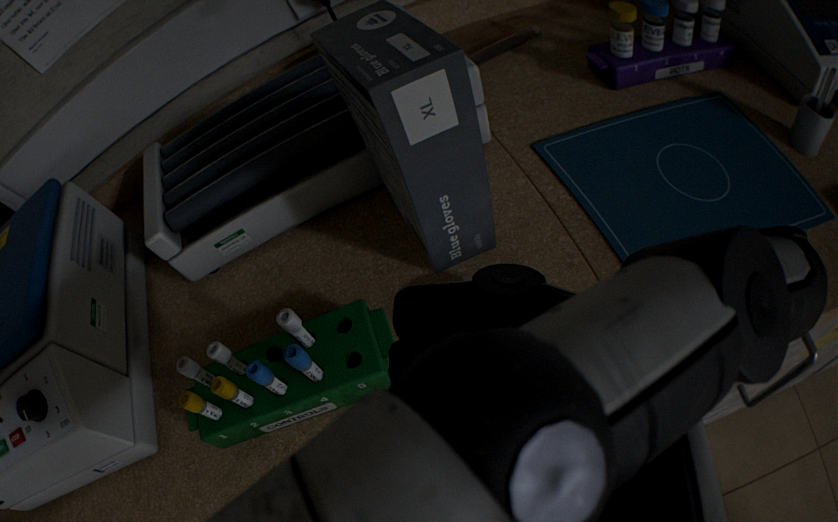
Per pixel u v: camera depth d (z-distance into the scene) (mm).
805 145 185
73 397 398
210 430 426
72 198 474
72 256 447
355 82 222
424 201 302
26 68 413
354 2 420
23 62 403
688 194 274
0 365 407
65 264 436
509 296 96
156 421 523
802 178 199
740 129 239
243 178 415
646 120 299
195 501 470
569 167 340
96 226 506
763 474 752
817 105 142
